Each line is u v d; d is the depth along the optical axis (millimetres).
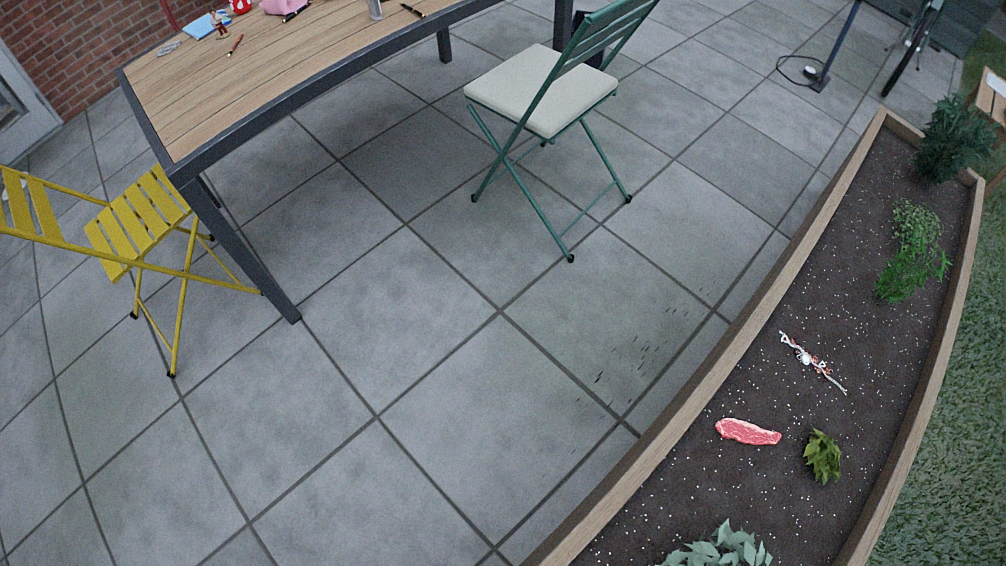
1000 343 1303
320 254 1613
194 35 1174
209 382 1352
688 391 939
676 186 1753
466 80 2150
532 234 1637
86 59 2153
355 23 1130
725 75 2185
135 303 1447
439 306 1491
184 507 1134
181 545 1073
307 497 1171
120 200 1190
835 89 2170
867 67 2338
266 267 1593
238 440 1254
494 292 1515
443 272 1560
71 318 1484
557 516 1145
